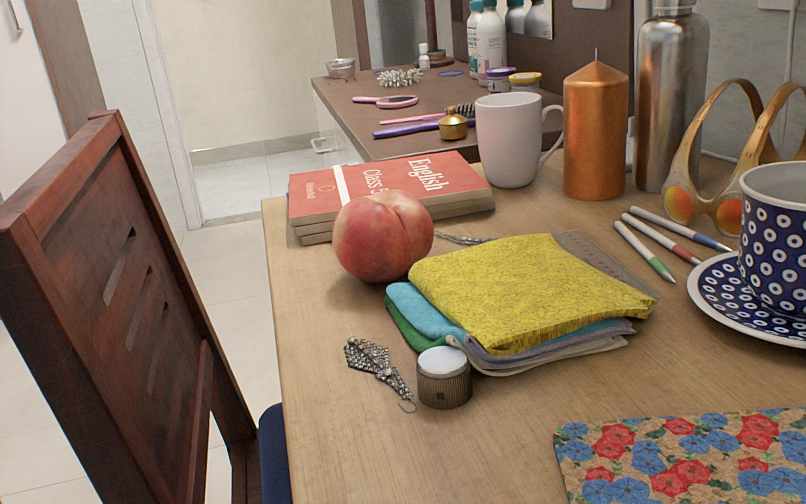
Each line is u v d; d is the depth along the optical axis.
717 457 0.363
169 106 2.826
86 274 0.519
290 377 0.487
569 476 0.362
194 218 3.028
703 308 0.483
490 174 0.820
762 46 0.763
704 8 0.847
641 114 0.736
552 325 0.454
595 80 0.706
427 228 0.593
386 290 0.563
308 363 0.502
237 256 2.699
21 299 0.408
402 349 0.506
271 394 1.781
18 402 1.872
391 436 0.414
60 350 0.426
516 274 0.530
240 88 4.023
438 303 0.511
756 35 0.769
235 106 4.056
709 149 0.888
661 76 0.702
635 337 0.489
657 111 0.718
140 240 0.708
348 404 0.449
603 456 0.373
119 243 0.630
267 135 4.165
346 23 2.361
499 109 0.771
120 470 0.469
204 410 0.729
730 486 0.344
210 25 3.856
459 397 0.432
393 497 0.367
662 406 0.414
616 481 0.355
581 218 0.710
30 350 0.421
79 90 2.388
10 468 1.608
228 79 3.989
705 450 0.369
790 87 0.607
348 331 0.540
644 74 0.716
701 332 0.486
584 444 0.383
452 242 0.686
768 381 0.426
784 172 0.501
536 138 0.794
